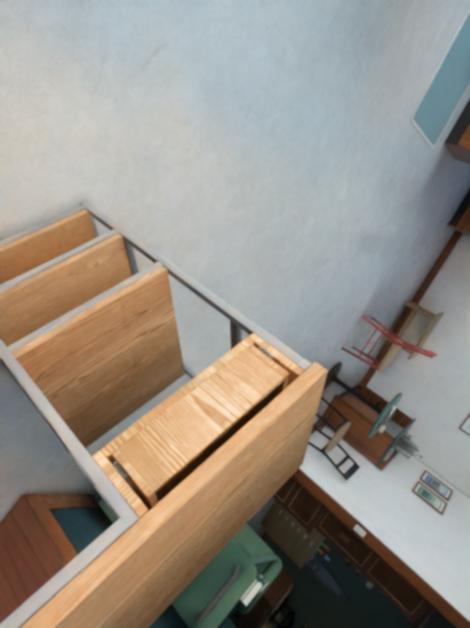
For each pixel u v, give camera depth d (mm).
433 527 4570
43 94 1111
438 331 5582
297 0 1552
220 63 1458
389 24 2036
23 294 1102
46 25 1034
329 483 4520
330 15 1716
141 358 1255
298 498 4617
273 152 1929
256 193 2004
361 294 4002
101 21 1117
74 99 1174
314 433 5316
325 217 2638
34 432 1788
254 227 2143
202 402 839
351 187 2673
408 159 3087
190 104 1462
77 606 610
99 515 2278
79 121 1218
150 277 1103
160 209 1626
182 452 766
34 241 1250
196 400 842
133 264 1328
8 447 1724
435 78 2688
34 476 1947
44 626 591
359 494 4560
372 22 1934
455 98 3095
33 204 1253
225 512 921
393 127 2645
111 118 1283
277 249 2426
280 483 1177
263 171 1952
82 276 1210
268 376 881
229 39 1432
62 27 1061
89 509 2255
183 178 1624
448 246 5459
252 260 2298
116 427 2220
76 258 1167
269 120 1794
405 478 5235
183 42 1317
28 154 1165
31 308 1143
